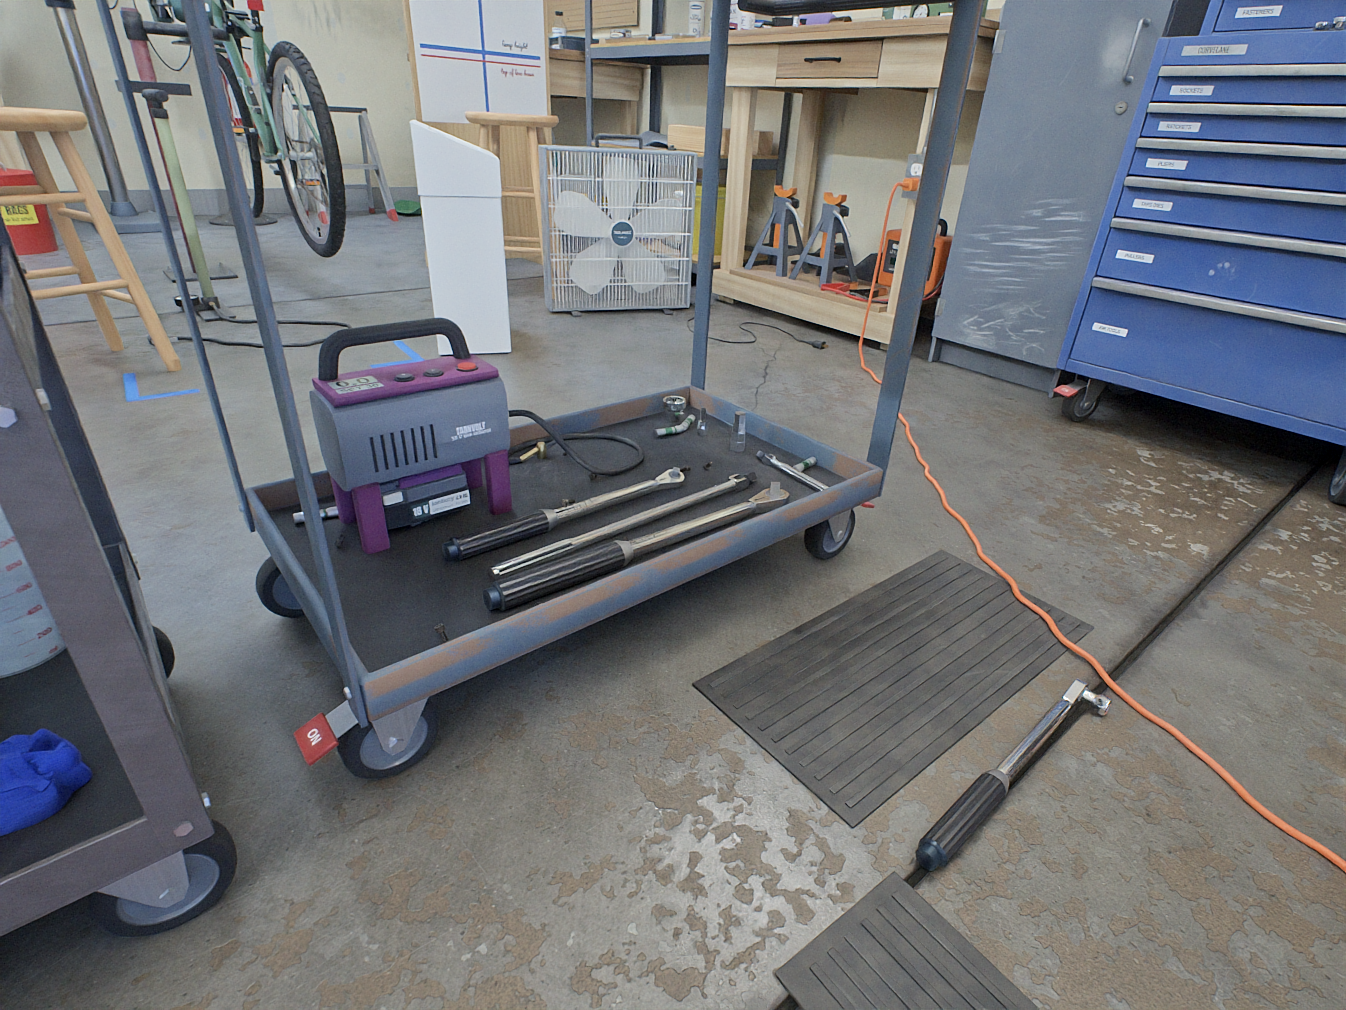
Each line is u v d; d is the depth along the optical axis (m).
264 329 0.482
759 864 0.685
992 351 2.042
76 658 0.433
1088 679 0.944
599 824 0.715
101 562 0.422
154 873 0.564
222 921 0.613
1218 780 0.804
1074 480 1.497
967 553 1.214
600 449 1.177
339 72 4.301
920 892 0.668
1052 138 1.773
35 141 1.626
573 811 0.726
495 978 0.583
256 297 0.472
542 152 2.261
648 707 0.860
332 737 0.680
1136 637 1.030
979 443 1.652
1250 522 1.367
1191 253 1.502
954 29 0.829
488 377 0.895
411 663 0.654
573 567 0.817
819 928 0.633
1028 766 0.822
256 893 0.636
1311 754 0.846
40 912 0.483
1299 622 1.083
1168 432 1.777
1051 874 0.691
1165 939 0.640
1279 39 1.311
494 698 0.860
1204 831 0.743
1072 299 1.840
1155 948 0.632
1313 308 1.378
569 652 0.941
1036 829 0.735
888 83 2.017
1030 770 0.804
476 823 0.709
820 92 2.647
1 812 0.525
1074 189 1.767
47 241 3.002
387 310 2.447
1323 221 1.333
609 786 0.756
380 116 4.533
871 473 1.064
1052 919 0.651
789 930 0.630
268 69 2.380
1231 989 0.604
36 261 2.849
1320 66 1.264
